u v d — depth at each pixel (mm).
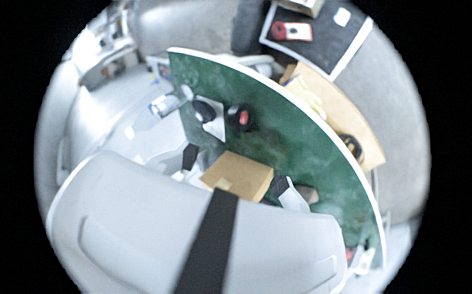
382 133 311
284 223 52
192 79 251
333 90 251
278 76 708
